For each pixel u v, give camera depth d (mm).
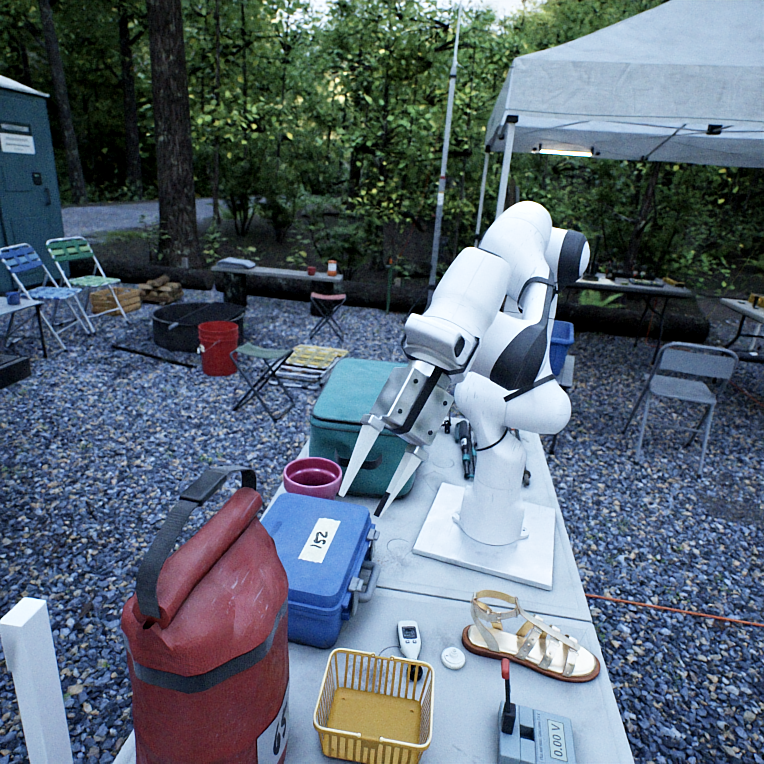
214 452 3103
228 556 661
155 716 621
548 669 948
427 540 1258
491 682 930
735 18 2936
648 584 2295
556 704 900
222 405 3696
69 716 1594
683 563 2441
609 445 3517
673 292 4937
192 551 610
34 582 2076
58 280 6539
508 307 1160
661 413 4119
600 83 2493
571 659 944
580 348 5624
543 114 2575
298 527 1091
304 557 1007
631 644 1978
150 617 551
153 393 3818
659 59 2504
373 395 1522
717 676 1886
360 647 980
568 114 2558
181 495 594
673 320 6130
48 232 6240
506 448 1203
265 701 668
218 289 6913
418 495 1464
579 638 1034
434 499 1451
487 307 682
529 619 961
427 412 662
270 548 720
